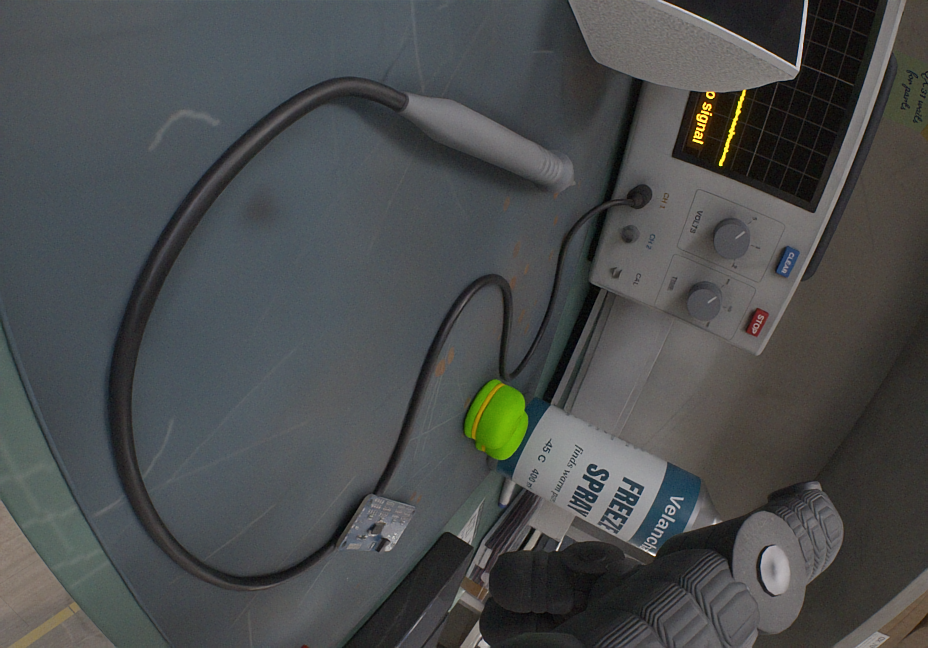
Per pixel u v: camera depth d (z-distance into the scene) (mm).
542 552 94
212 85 56
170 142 54
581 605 83
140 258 58
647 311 524
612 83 221
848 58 180
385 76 86
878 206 377
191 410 78
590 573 82
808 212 236
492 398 229
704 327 310
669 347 576
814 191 227
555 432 301
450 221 137
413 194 114
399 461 172
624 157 290
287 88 67
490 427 225
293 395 105
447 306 161
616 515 277
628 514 273
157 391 70
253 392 93
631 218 306
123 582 76
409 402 167
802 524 54
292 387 104
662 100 257
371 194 100
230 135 63
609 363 574
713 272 290
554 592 84
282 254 84
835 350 456
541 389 412
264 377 94
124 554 72
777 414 522
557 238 247
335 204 91
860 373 445
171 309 67
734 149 245
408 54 88
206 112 57
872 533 327
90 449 60
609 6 126
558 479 292
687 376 576
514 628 92
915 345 376
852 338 440
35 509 54
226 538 101
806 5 115
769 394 521
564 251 258
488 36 109
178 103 52
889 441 367
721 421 569
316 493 133
